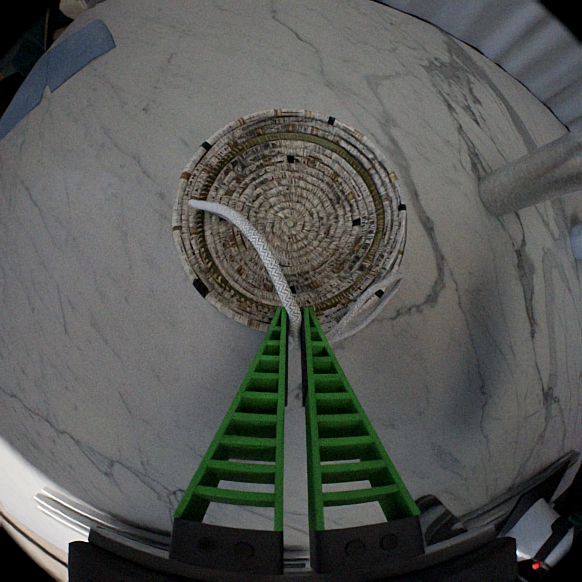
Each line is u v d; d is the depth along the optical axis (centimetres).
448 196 28.4
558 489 36.6
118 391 22.6
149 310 23.4
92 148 22.3
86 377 22.0
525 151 32.3
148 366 23.2
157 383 23.3
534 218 31.5
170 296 23.8
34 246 21.0
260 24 25.6
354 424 7.2
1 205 19.5
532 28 17.2
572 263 33.9
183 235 18.8
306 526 25.0
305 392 8.2
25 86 18.5
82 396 21.7
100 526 18.2
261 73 25.5
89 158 22.3
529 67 28.4
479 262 28.9
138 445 22.6
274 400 7.6
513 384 29.9
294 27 26.3
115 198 22.9
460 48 31.7
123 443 22.3
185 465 23.3
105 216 22.8
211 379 24.1
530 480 32.0
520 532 23.9
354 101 27.0
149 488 22.4
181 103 24.0
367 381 26.3
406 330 27.0
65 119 21.4
